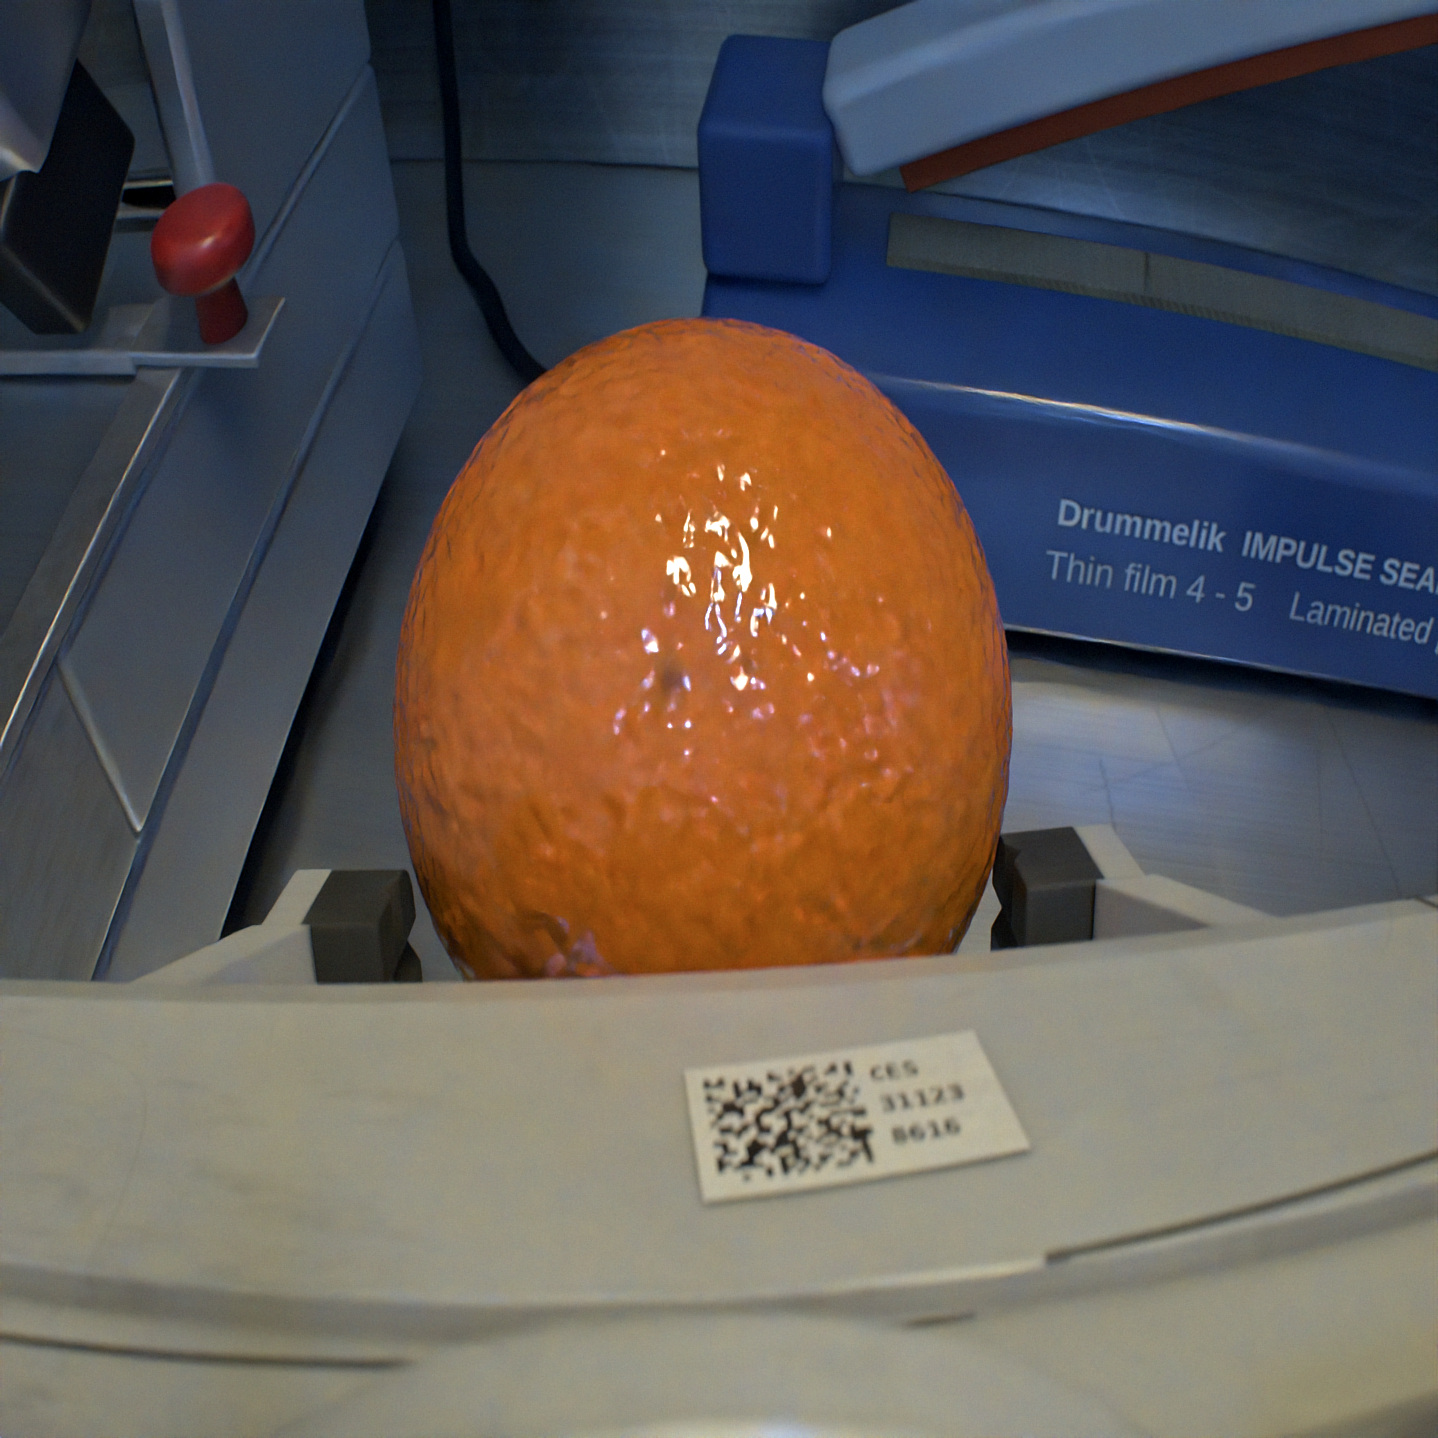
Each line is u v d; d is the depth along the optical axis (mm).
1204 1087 83
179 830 259
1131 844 299
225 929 298
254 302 246
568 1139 84
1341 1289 66
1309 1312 65
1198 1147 77
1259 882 290
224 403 262
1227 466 281
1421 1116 75
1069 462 291
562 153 460
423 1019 98
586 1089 89
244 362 238
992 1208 75
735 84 284
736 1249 73
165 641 248
